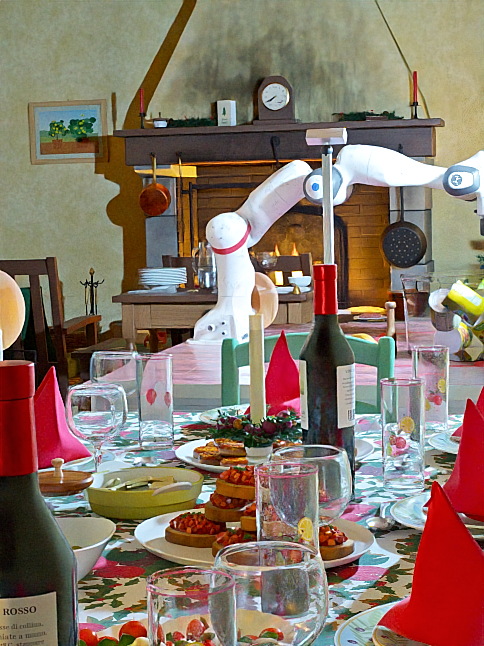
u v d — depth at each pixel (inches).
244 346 116.83
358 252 335.10
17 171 354.71
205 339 164.04
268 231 338.53
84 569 57.38
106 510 71.45
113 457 84.02
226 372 116.57
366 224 334.08
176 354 153.89
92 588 58.91
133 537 67.59
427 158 313.73
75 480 68.98
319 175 155.11
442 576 47.31
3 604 31.76
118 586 59.12
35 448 32.83
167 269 229.29
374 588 57.81
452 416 100.63
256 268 237.68
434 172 156.66
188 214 334.53
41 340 252.29
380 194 332.63
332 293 72.96
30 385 32.53
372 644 48.80
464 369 134.65
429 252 326.15
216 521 65.19
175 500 71.21
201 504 74.45
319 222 335.62
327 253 126.84
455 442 85.21
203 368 140.84
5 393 32.17
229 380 116.44
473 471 65.88
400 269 314.99
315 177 155.16
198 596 36.67
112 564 62.70
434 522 47.63
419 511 68.84
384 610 52.04
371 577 59.48
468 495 65.42
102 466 76.18
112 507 71.11
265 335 171.93
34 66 351.09
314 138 125.69
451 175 151.07
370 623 50.77
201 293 223.35
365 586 58.14
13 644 31.87
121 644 48.40
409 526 65.05
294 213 336.52
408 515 67.63
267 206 160.07
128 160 321.10
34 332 254.86
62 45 348.99
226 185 326.46
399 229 306.90
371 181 155.47
